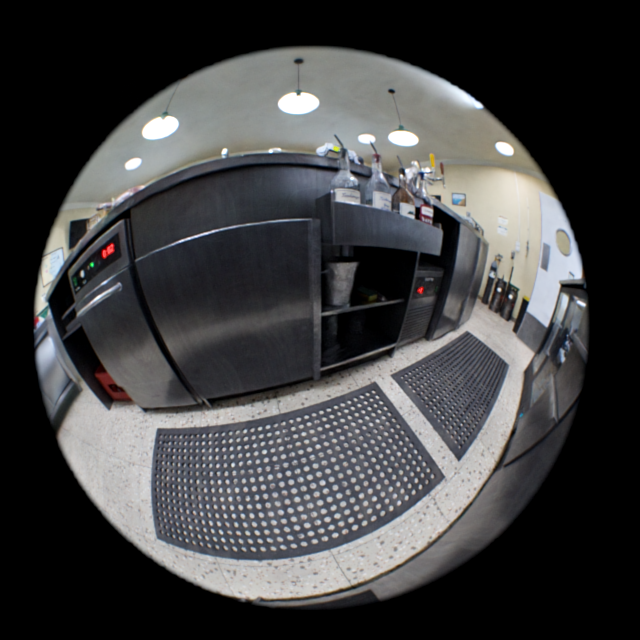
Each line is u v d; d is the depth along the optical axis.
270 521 0.249
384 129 1.049
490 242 1.313
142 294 0.304
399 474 0.364
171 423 0.506
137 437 0.359
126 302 0.262
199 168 0.197
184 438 0.456
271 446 0.500
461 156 0.788
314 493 0.355
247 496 0.324
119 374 0.328
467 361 0.772
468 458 0.304
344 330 0.960
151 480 0.220
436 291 0.810
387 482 0.355
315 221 0.353
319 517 0.270
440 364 0.796
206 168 0.205
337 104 0.647
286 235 0.377
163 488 0.220
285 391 0.742
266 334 0.510
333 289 0.606
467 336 1.007
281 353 0.569
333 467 0.430
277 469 0.423
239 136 1.229
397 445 0.466
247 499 0.314
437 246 0.437
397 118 0.665
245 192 0.296
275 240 0.375
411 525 0.175
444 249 0.709
